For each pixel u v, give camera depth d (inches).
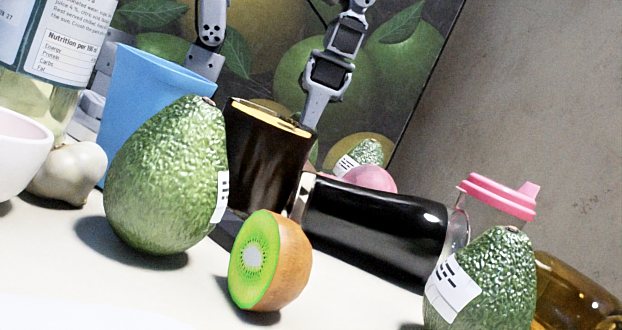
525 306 12.88
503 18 35.65
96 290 9.80
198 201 11.26
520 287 12.82
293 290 11.08
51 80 13.97
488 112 33.81
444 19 34.16
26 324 3.56
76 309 3.95
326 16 31.71
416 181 38.25
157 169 10.88
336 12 31.83
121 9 28.17
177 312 10.28
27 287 8.97
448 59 39.85
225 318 10.86
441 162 36.40
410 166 39.57
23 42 13.47
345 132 34.21
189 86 14.45
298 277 11.04
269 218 11.45
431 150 37.89
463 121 35.76
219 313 10.96
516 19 34.42
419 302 17.51
